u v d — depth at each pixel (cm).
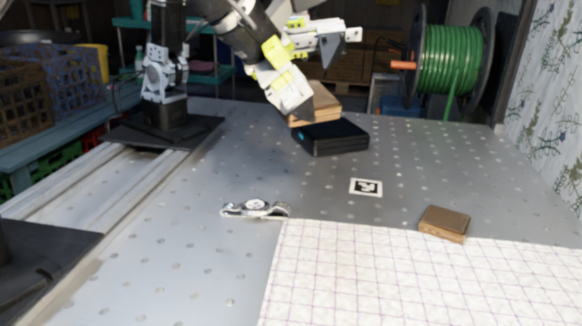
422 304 54.4
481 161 99.5
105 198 76.3
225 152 97.9
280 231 68.9
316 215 74.0
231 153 97.5
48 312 51.1
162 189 80.3
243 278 59.1
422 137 113.0
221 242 65.4
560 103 88.7
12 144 150.8
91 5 513.5
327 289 56.2
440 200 81.0
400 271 60.3
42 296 51.4
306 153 99.4
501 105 119.5
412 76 146.1
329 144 96.8
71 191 76.1
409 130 117.9
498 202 81.3
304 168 91.7
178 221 70.4
